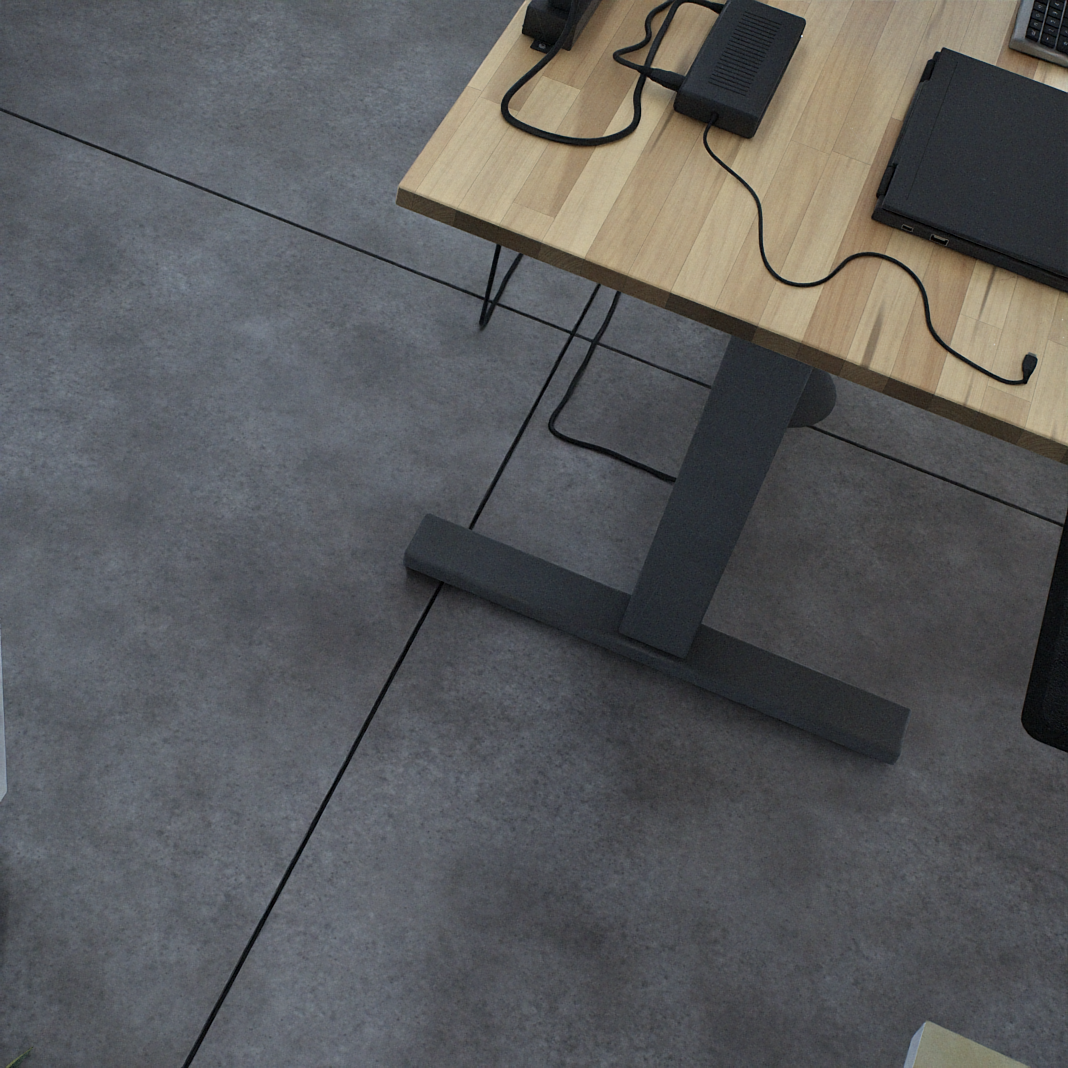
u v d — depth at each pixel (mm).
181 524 2366
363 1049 1961
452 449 2529
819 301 1719
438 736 2228
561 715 2279
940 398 1668
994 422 1664
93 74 2904
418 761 2201
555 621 2335
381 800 2158
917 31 2034
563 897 2118
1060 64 2033
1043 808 2314
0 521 2321
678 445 2607
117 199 2731
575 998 2041
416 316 2682
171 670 2223
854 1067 2045
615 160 1800
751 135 1848
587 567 2436
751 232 1766
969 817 2286
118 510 2363
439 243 2791
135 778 2121
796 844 2218
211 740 2171
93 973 1964
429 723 2238
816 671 2340
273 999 1980
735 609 2434
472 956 2052
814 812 2251
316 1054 1949
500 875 2122
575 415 2610
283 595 2323
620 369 2684
